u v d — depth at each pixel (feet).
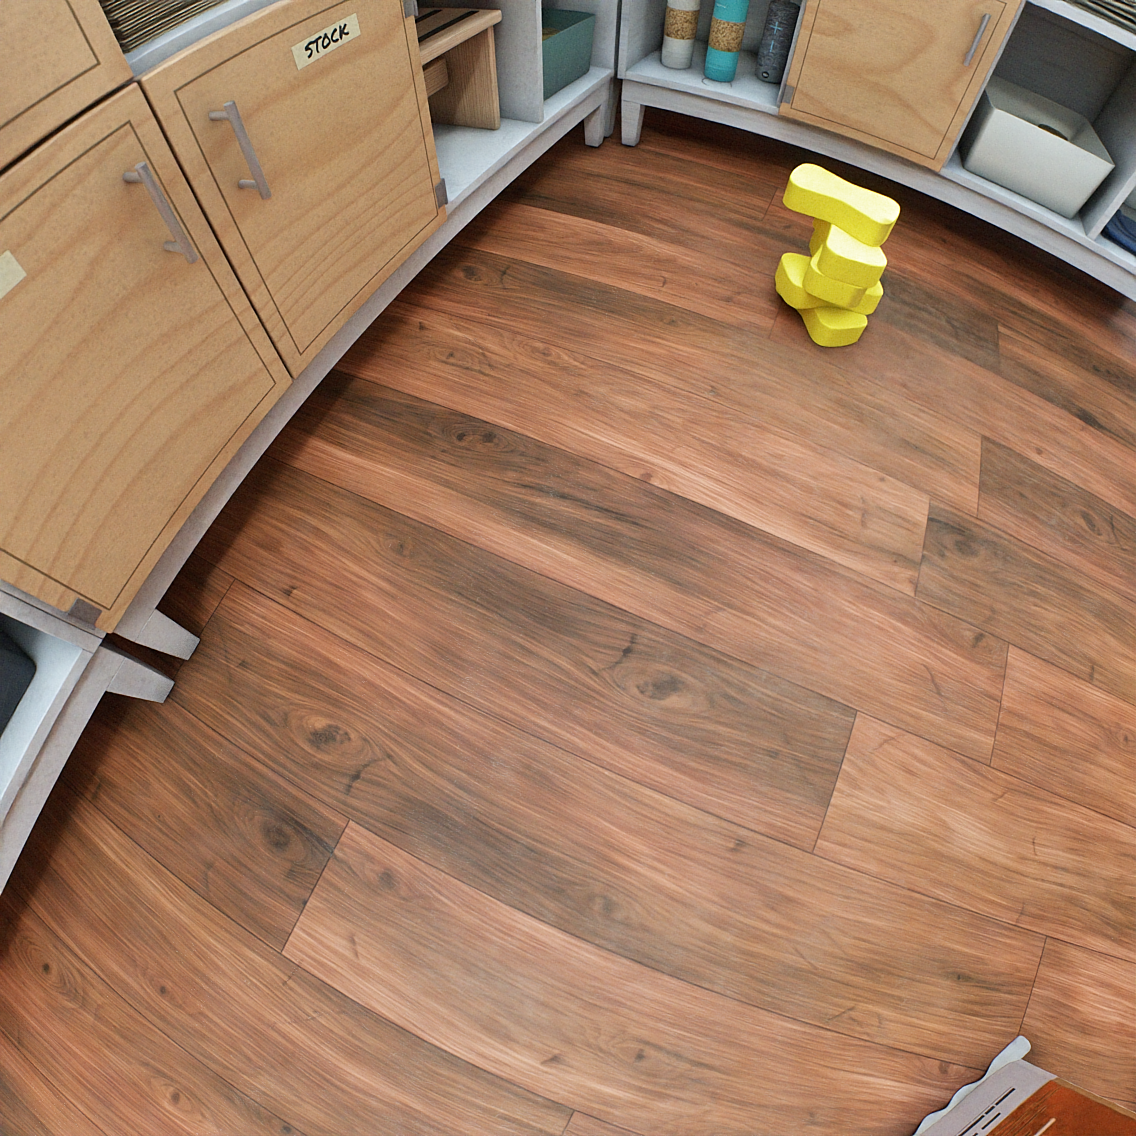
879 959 1.765
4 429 1.061
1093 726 2.090
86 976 1.675
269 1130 1.492
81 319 1.145
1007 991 1.660
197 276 1.429
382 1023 1.700
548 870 1.946
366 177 1.863
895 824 1.976
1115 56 2.286
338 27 1.350
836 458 2.666
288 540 2.486
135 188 1.103
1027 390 2.923
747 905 1.879
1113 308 3.388
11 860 1.479
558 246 3.321
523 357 2.914
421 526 2.510
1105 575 2.408
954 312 3.185
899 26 2.258
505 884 1.924
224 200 1.375
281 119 1.389
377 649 2.284
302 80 1.367
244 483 2.617
